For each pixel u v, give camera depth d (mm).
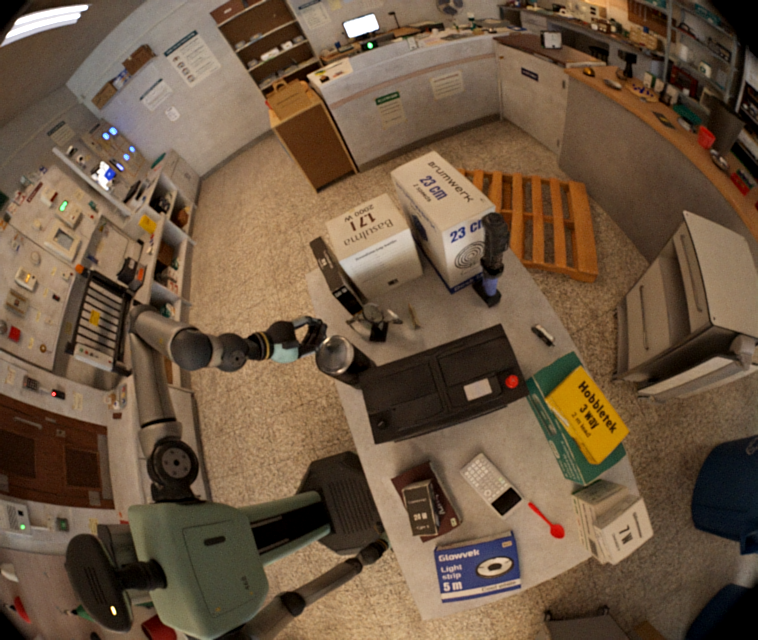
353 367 679
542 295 758
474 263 752
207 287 2486
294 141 1944
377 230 738
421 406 576
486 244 586
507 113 2015
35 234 1110
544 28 1910
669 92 631
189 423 1774
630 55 695
